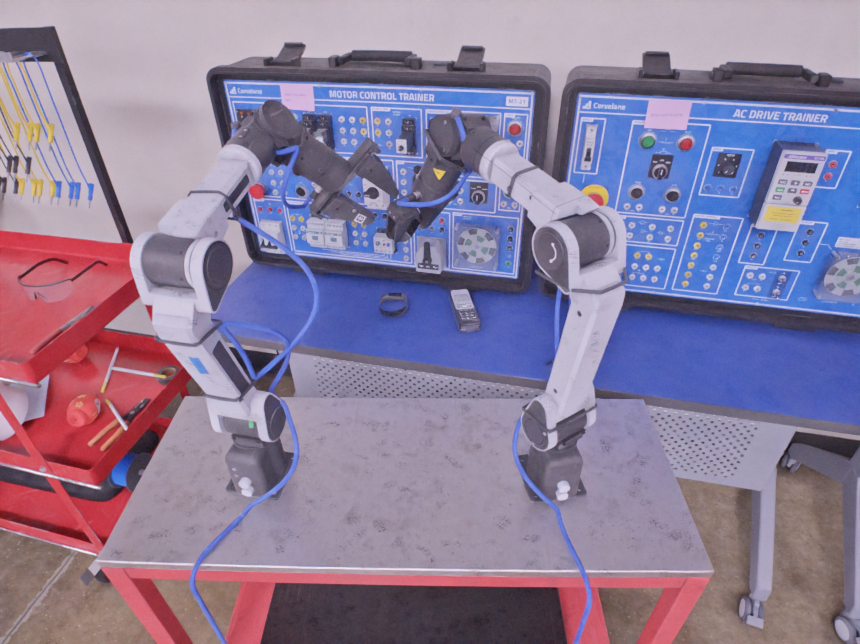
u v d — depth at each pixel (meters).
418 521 0.783
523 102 1.041
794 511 1.634
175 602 1.443
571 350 0.660
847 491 1.374
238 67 1.115
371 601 1.127
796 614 1.383
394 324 1.209
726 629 1.360
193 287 0.588
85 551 1.410
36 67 1.642
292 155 0.738
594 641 1.146
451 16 1.293
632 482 0.831
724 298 1.179
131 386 1.437
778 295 1.145
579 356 0.654
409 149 1.103
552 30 1.260
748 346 1.123
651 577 0.726
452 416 0.952
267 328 0.682
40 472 1.195
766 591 1.318
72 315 1.174
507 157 0.681
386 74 1.053
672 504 0.797
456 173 0.784
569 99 1.020
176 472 0.861
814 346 1.119
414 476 0.848
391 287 1.334
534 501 0.802
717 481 1.281
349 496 0.820
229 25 1.430
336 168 0.790
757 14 1.146
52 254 1.407
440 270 1.268
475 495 0.818
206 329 0.617
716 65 1.221
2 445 1.272
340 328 1.200
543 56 1.297
